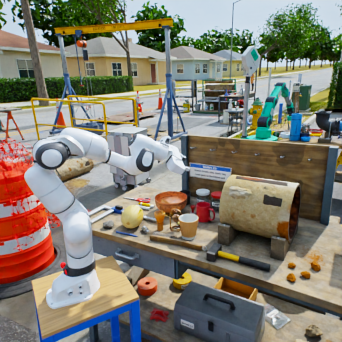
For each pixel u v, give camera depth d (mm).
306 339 1811
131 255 1762
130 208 1785
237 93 11282
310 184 1821
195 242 1646
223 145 2013
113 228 1817
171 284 2246
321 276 1380
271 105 3788
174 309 1843
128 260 1785
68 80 8922
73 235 1303
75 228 1305
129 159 1514
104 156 1391
